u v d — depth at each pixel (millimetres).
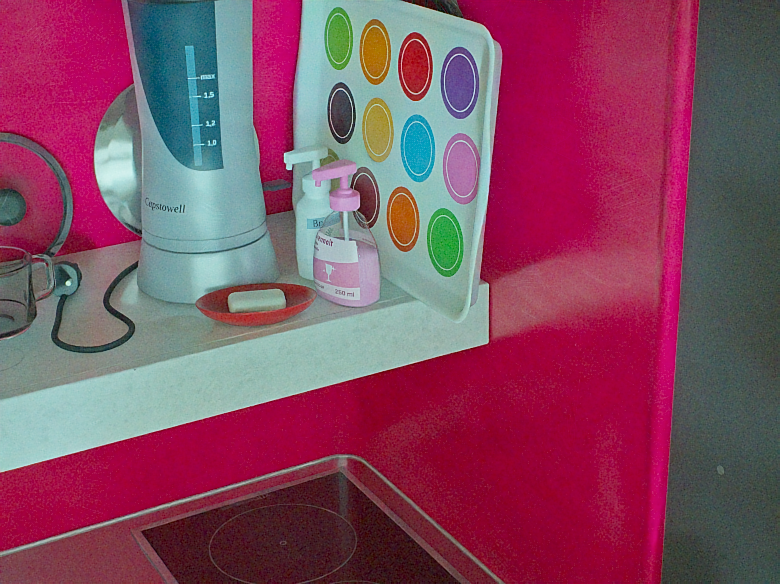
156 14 1291
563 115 1262
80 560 1611
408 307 1395
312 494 1735
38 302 1413
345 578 1559
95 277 1477
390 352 1402
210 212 1369
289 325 1344
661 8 1111
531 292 1373
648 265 1195
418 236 1418
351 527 1660
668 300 1181
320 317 1362
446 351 1439
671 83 1115
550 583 1458
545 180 1310
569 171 1271
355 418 1811
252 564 1589
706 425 1184
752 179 1071
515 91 1324
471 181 1318
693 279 1159
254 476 1780
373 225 1501
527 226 1354
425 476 1672
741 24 1047
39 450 1236
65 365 1268
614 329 1260
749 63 1048
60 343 1300
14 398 1208
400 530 1652
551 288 1339
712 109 1095
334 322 1355
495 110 1271
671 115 1123
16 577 1581
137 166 1510
